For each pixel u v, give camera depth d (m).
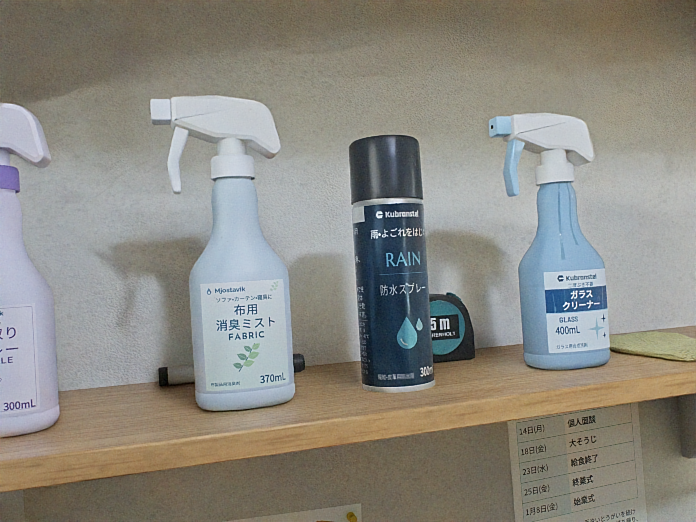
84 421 0.437
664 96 0.788
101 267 0.589
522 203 0.723
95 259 0.587
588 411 0.737
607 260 0.754
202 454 0.377
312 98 0.654
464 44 0.708
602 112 0.760
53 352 0.428
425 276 0.494
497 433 0.703
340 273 0.656
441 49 0.700
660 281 0.776
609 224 0.757
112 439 0.381
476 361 0.604
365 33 0.674
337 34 0.665
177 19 0.617
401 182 0.481
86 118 0.589
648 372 0.494
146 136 0.605
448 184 0.696
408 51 0.688
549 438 0.721
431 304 0.605
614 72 0.767
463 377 0.522
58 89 0.583
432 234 0.688
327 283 0.652
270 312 0.450
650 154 0.779
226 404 0.439
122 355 0.591
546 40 0.740
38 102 0.578
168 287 0.606
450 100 0.701
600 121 0.758
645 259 0.771
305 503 0.637
